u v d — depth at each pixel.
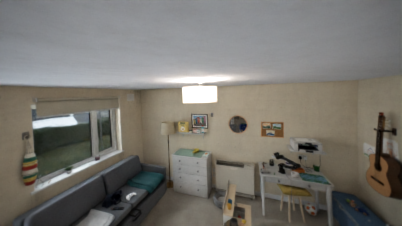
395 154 2.028
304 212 2.778
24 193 2.032
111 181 2.729
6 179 1.898
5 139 1.881
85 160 2.834
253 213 2.749
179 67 0.863
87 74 1.033
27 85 1.858
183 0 0.246
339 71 1.291
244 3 0.260
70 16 0.292
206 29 0.360
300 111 2.874
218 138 3.417
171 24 0.329
